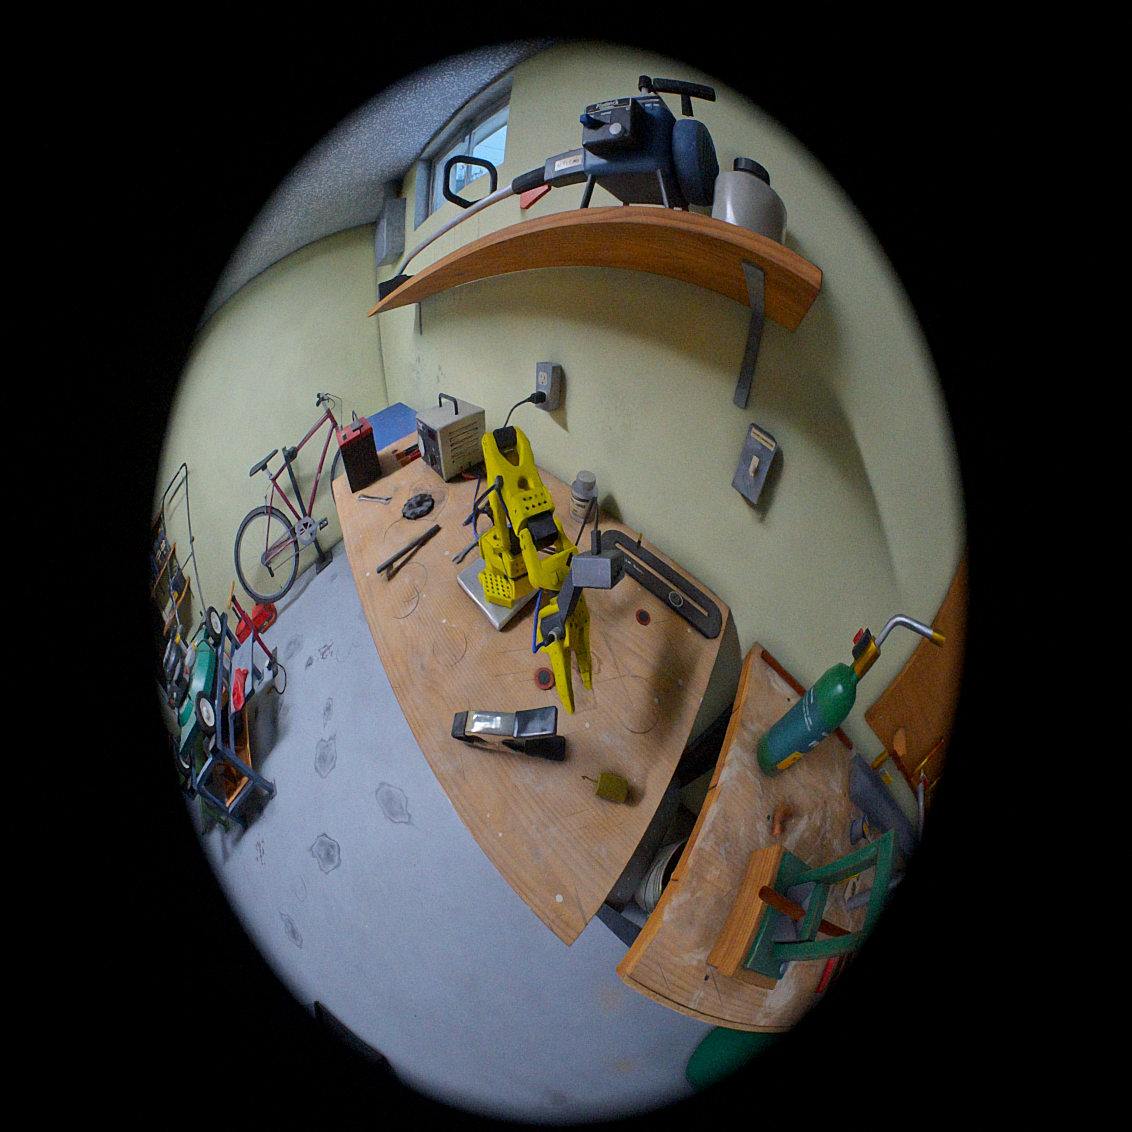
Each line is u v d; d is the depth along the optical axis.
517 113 0.204
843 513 0.270
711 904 0.220
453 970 0.509
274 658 1.082
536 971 0.569
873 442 0.173
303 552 1.575
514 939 0.653
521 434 0.349
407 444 0.919
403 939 0.532
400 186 0.547
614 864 0.262
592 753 0.354
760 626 0.496
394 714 1.161
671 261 0.235
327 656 1.253
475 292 0.669
